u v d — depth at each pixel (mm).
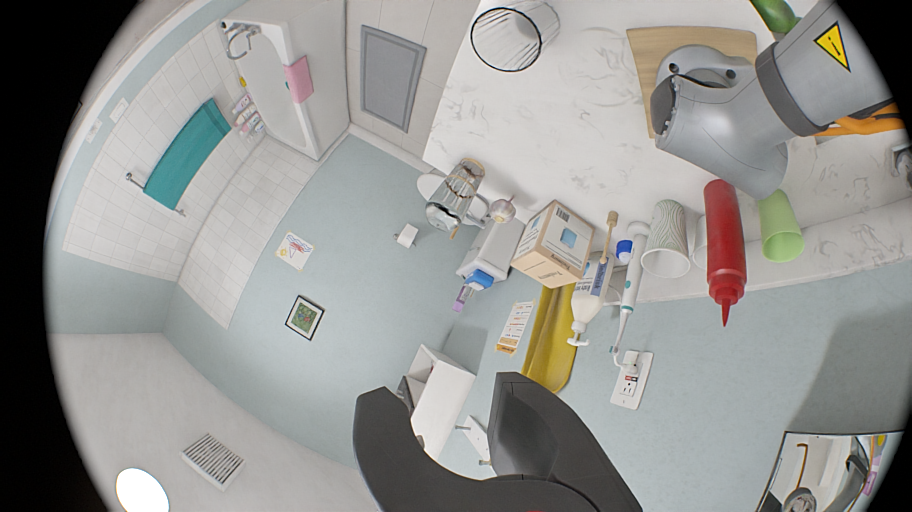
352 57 1047
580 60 208
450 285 1863
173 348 852
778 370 171
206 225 1126
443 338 1787
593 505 52
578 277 452
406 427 82
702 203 290
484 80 286
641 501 248
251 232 1312
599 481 60
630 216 408
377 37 884
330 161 1616
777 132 55
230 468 568
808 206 145
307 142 1339
